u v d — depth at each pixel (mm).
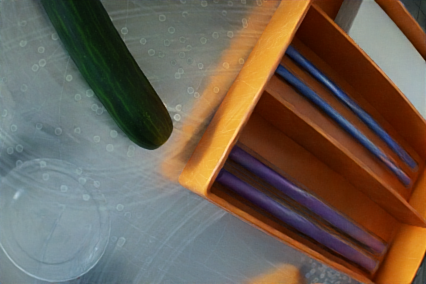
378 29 316
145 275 278
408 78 334
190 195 291
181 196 288
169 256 285
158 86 279
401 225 377
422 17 1669
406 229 367
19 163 240
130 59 242
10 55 234
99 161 263
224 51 299
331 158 309
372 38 313
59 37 248
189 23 286
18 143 239
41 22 242
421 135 347
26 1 235
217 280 302
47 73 246
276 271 324
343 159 294
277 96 254
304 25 296
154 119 242
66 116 253
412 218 338
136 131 239
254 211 308
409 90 334
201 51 291
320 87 332
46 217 248
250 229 312
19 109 239
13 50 234
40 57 243
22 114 240
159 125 244
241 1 303
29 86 241
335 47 300
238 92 275
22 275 239
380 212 368
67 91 253
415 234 352
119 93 231
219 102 298
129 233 273
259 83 249
